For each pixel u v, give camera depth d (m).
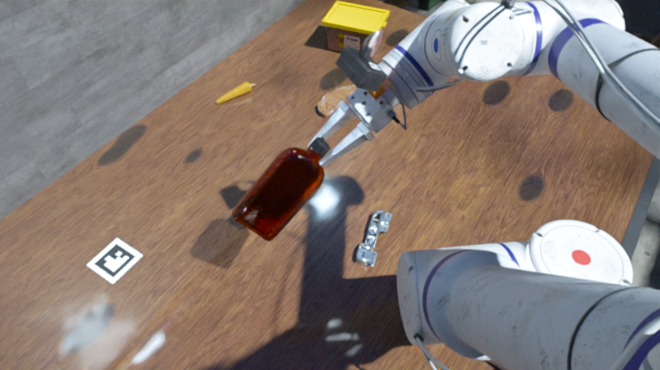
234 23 1.606
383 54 1.646
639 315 0.314
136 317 1.036
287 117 1.445
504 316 0.479
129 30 1.282
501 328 0.480
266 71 1.593
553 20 0.635
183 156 1.346
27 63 1.097
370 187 1.263
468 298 0.589
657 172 1.286
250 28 1.684
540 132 1.387
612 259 0.764
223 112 1.464
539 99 1.481
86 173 1.310
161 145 1.375
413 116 1.439
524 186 1.257
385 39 1.704
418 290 0.745
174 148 1.367
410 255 0.796
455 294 0.639
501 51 0.623
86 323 1.029
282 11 1.792
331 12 1.608
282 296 1.063
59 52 1.148
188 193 1.259
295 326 1.018
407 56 0.758
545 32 0.634
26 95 1.128
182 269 1.111
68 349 0.993
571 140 1.364
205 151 1.357
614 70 0.520
